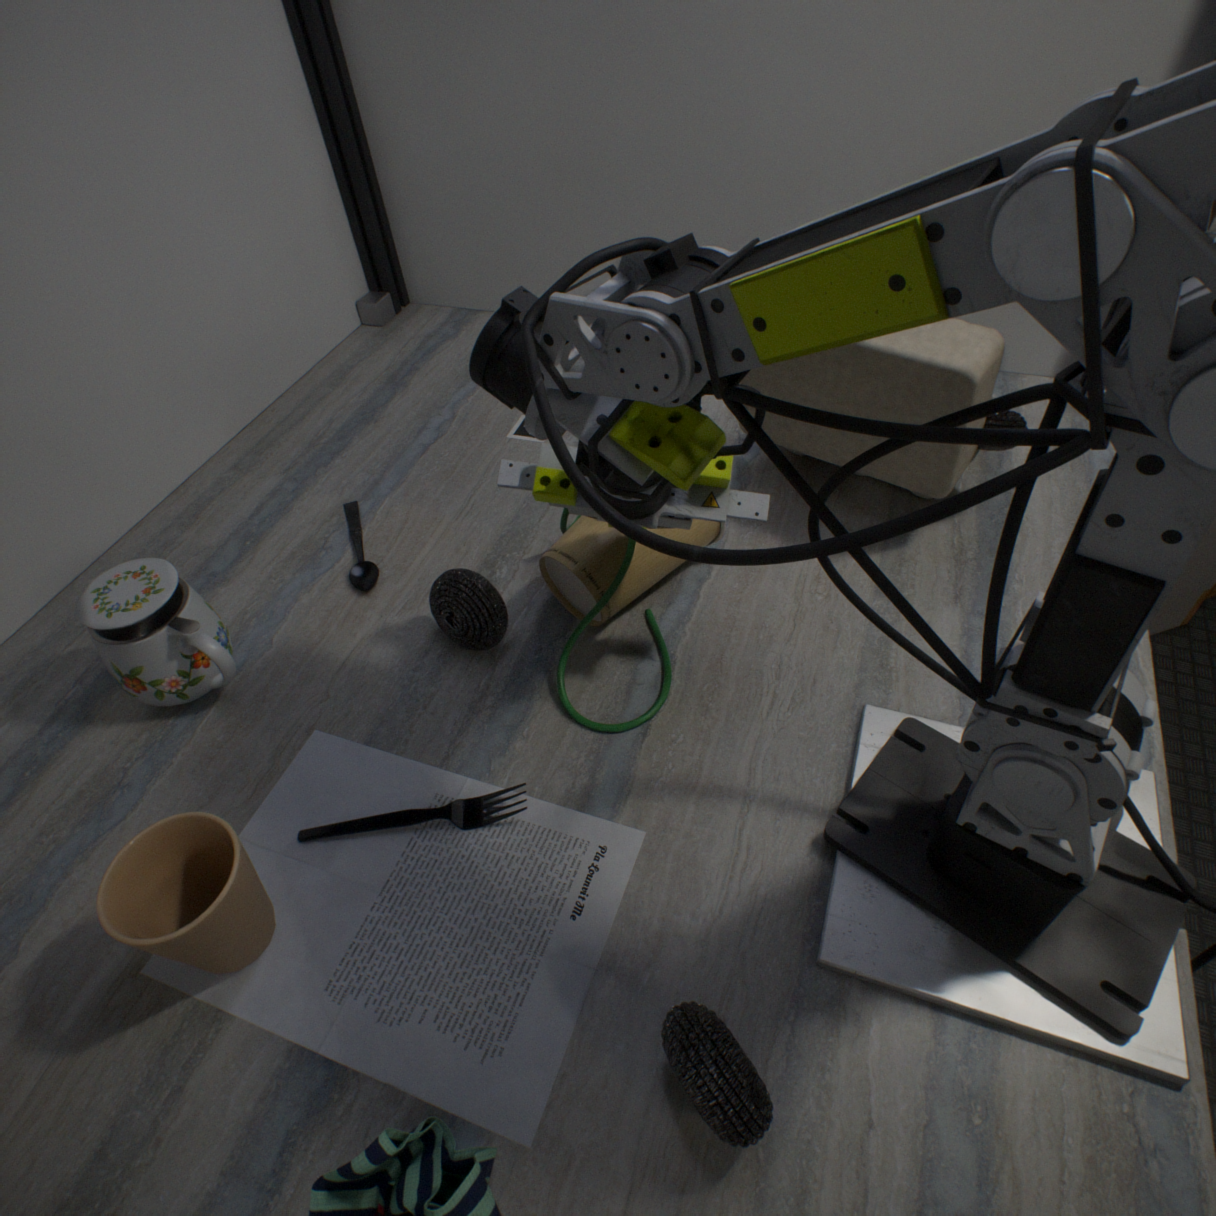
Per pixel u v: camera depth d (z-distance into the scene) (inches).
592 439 17.05
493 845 22.84
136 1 29.51
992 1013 18.52
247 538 33.17
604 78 34.73
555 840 22.81
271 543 32.83
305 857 22.98
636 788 23.80
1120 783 15.26
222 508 34.72
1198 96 9.96
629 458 17.26
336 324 43.81
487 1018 19.63
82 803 24.78
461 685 26.97
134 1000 20.53
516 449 36.15
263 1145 18.10
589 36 33.73
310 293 41.38
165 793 24.82
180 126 32.27
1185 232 8.96
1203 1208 16.14
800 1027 18.99
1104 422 10.64
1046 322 10.42
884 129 32.41
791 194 35.52
